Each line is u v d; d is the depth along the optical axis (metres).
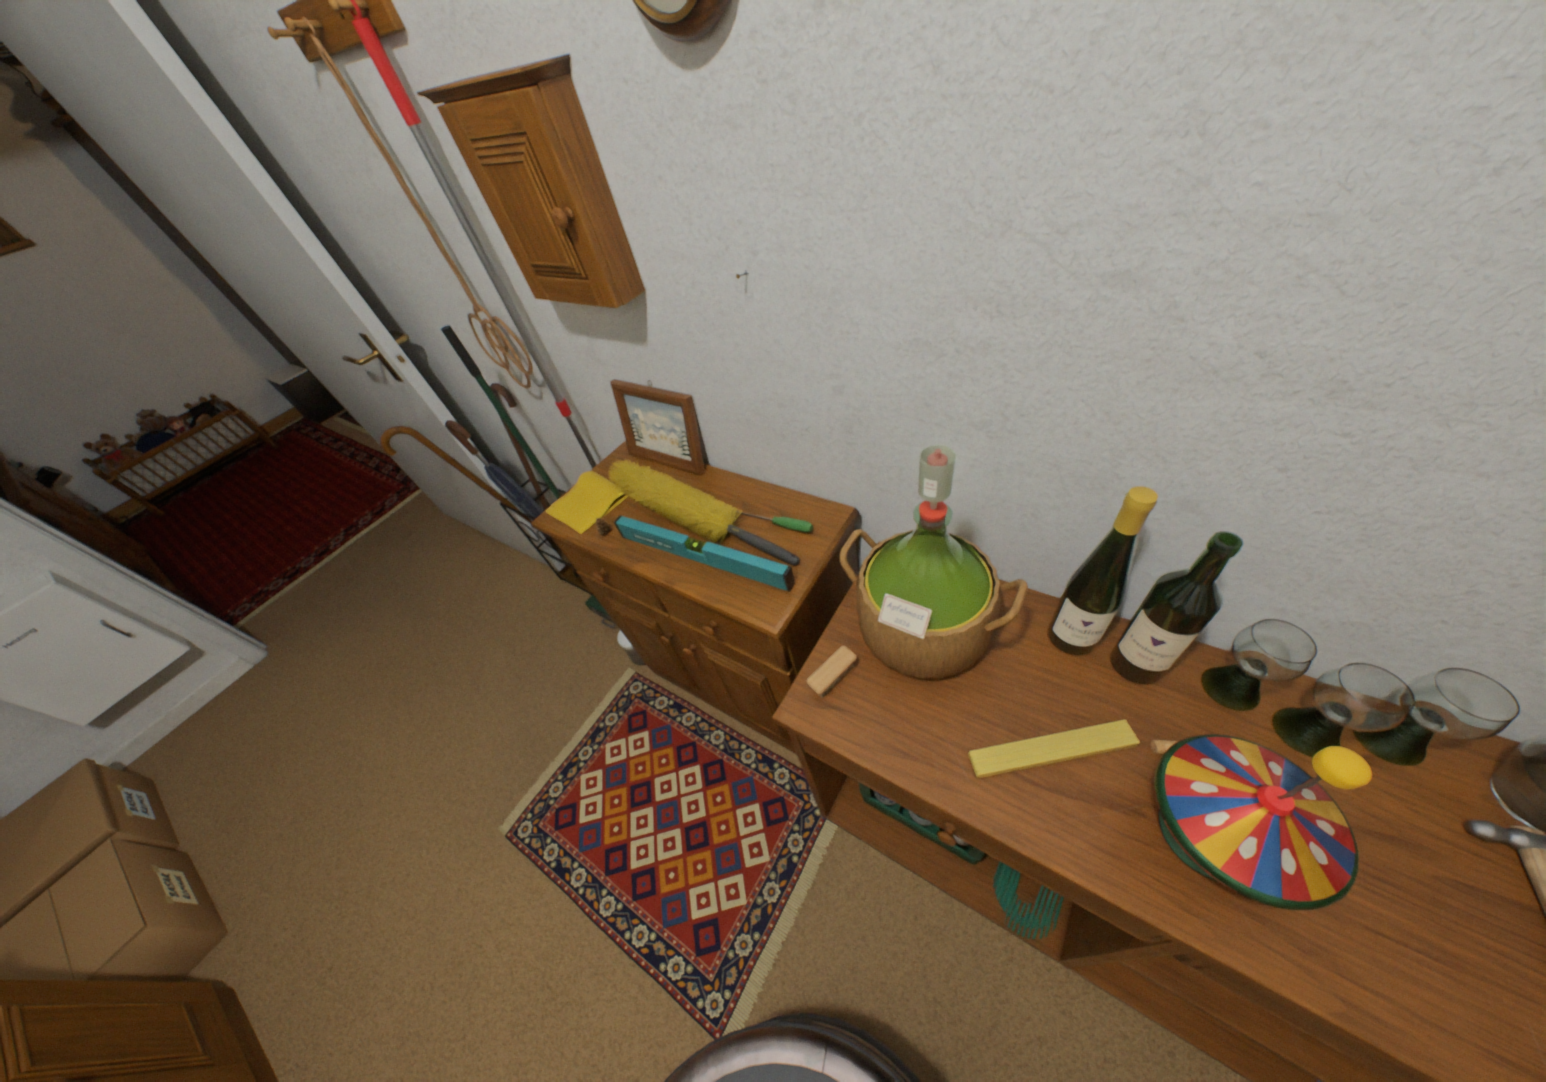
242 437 3.329
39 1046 0.940
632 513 1.140
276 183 1.387
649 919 1.298
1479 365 0.453
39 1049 0.936
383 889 1.464
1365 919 0.572
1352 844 0.531
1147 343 0.575
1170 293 0.532
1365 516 0.582
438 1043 1.211
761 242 0.740
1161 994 1.008
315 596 2.385
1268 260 0.476
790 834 1.370
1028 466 0.769
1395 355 0.476
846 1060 0.767
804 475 1.070
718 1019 1.148
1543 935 0.540
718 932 1.255
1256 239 0.471
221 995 1.320
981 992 1.106
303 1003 1.313
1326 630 0.703
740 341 0.899
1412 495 0.545
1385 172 0.406
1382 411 0.509
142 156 1.371
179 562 2.771
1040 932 1.099
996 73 0.484
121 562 2.310
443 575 2.323
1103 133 0.475
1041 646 0.850
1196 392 0.583
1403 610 0.632
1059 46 0.451
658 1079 1.104
